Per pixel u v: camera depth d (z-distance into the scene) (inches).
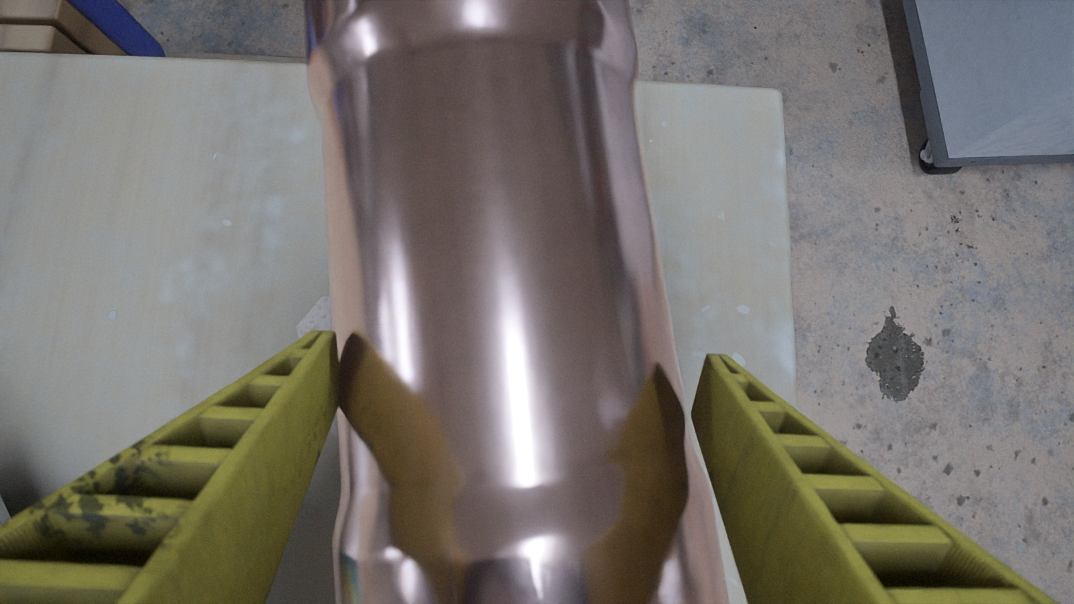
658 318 3.93
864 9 47.36
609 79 4.11
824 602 2.35
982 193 44.80
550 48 3.80
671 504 3.44
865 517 2.78
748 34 46.35
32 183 7.86
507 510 3.12
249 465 2.54
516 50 3.70
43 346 7.47
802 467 3.06
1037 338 42.83
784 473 2.77
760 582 2.92
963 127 37.87
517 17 3.73
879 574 2.47
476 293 3.37
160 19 44.13
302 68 8.37
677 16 46.33
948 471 40.67
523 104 3.64
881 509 2.73
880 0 47.60
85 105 8.11
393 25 3.71
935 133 40.45
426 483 3.26
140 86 8.20
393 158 3.63
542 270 3.44
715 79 45.45
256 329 7.65
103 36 9.43
